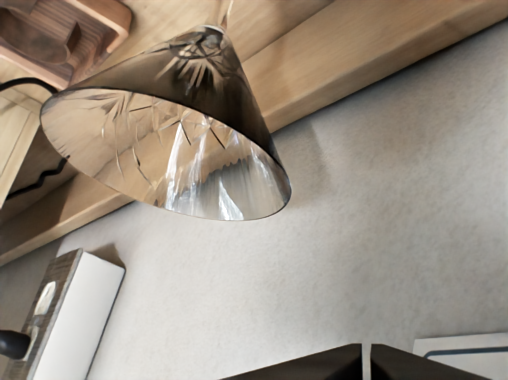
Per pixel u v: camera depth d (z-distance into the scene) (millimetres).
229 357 394
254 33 492
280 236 408
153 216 603
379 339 299
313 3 448
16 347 559
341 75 389
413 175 330
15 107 663
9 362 597
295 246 389
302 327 349
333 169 392
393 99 374
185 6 485
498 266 263
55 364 549
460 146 312
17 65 578
